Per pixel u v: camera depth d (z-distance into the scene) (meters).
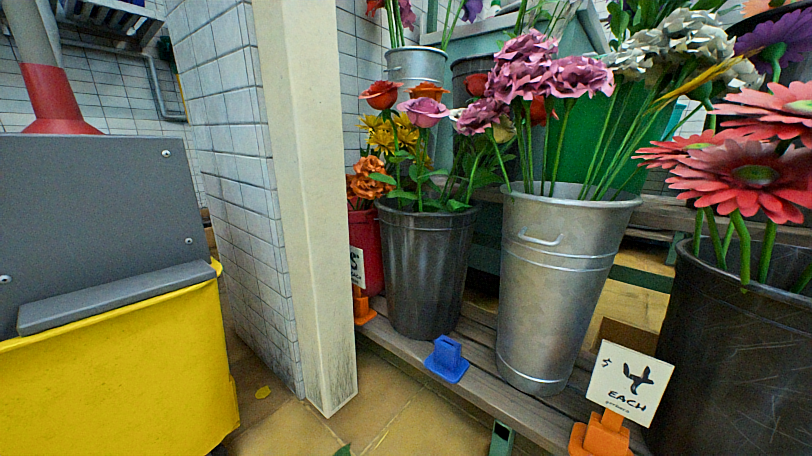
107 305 0.279
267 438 0.515
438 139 0.982
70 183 0.278
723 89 0.320
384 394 0.610
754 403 0.258
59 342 0.261
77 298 0.282
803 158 0.183
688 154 0.241
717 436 0.287
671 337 0.328
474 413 0.572
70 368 0.272
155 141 0.319
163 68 1.460
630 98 0.441
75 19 1.193
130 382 0.312
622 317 0.902
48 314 0.256
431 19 0.905
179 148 0.337
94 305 0.273
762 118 0.170
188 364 0.355
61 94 0.311
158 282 0.316
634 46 0.351
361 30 0.781
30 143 0.255
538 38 0.267
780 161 0.185
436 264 0.490
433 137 0.794
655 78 0.393
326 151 0.420
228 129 0.489
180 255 0.361
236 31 0.393
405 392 0.616
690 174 0.206
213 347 0.381
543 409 0.420
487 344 0.551
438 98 0.406
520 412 0.414
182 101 1.546
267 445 0.504
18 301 0.268
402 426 0.543
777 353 0.239
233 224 0.589
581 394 0.447
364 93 0.391
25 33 0.288
